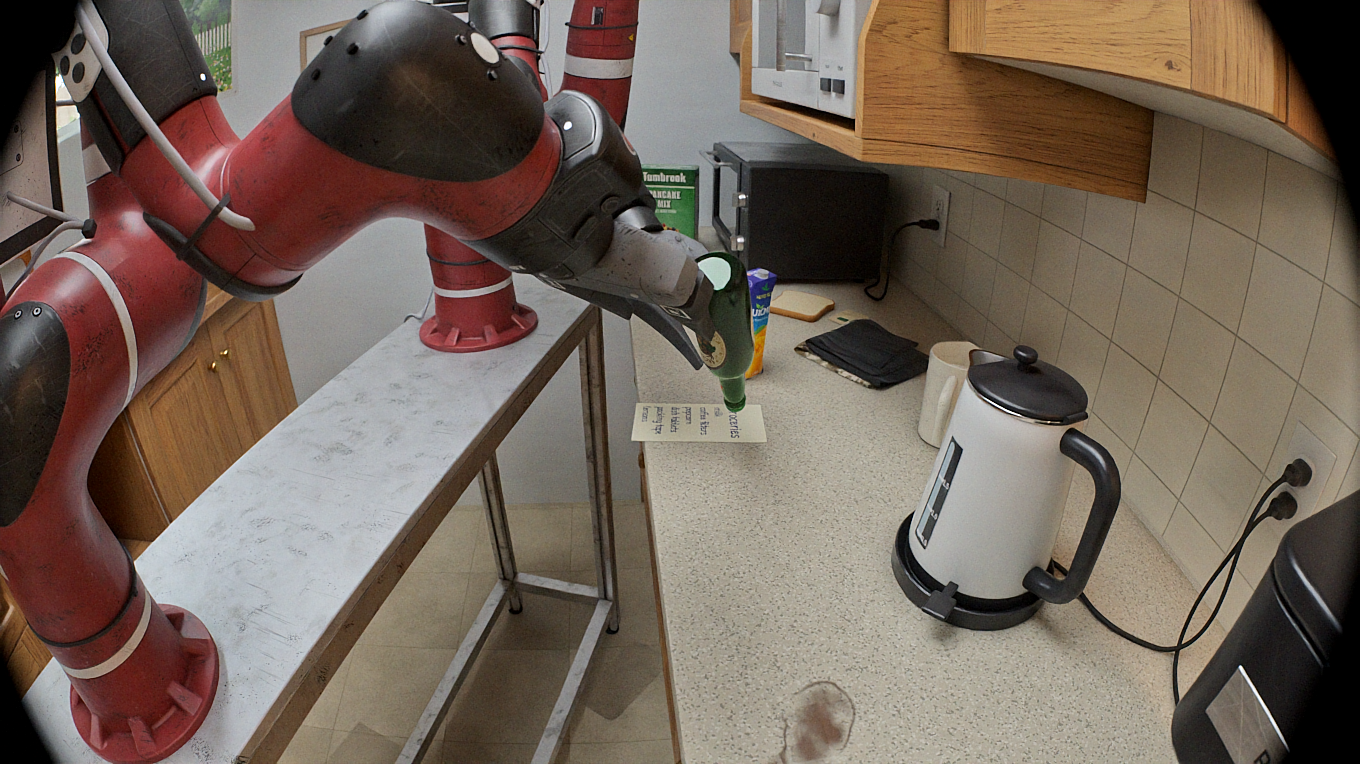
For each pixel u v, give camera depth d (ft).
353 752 4.184
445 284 3.312
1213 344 1.720
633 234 1.314
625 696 4.940
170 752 1.149
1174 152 1.765
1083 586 1.504
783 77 2.726
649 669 5.196
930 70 1.768
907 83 1.789
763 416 2.923
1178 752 0.608
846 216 4.216
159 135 0.686
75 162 4.433
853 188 4.122
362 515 2.173
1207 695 0.585
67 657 0.973
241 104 4.687
